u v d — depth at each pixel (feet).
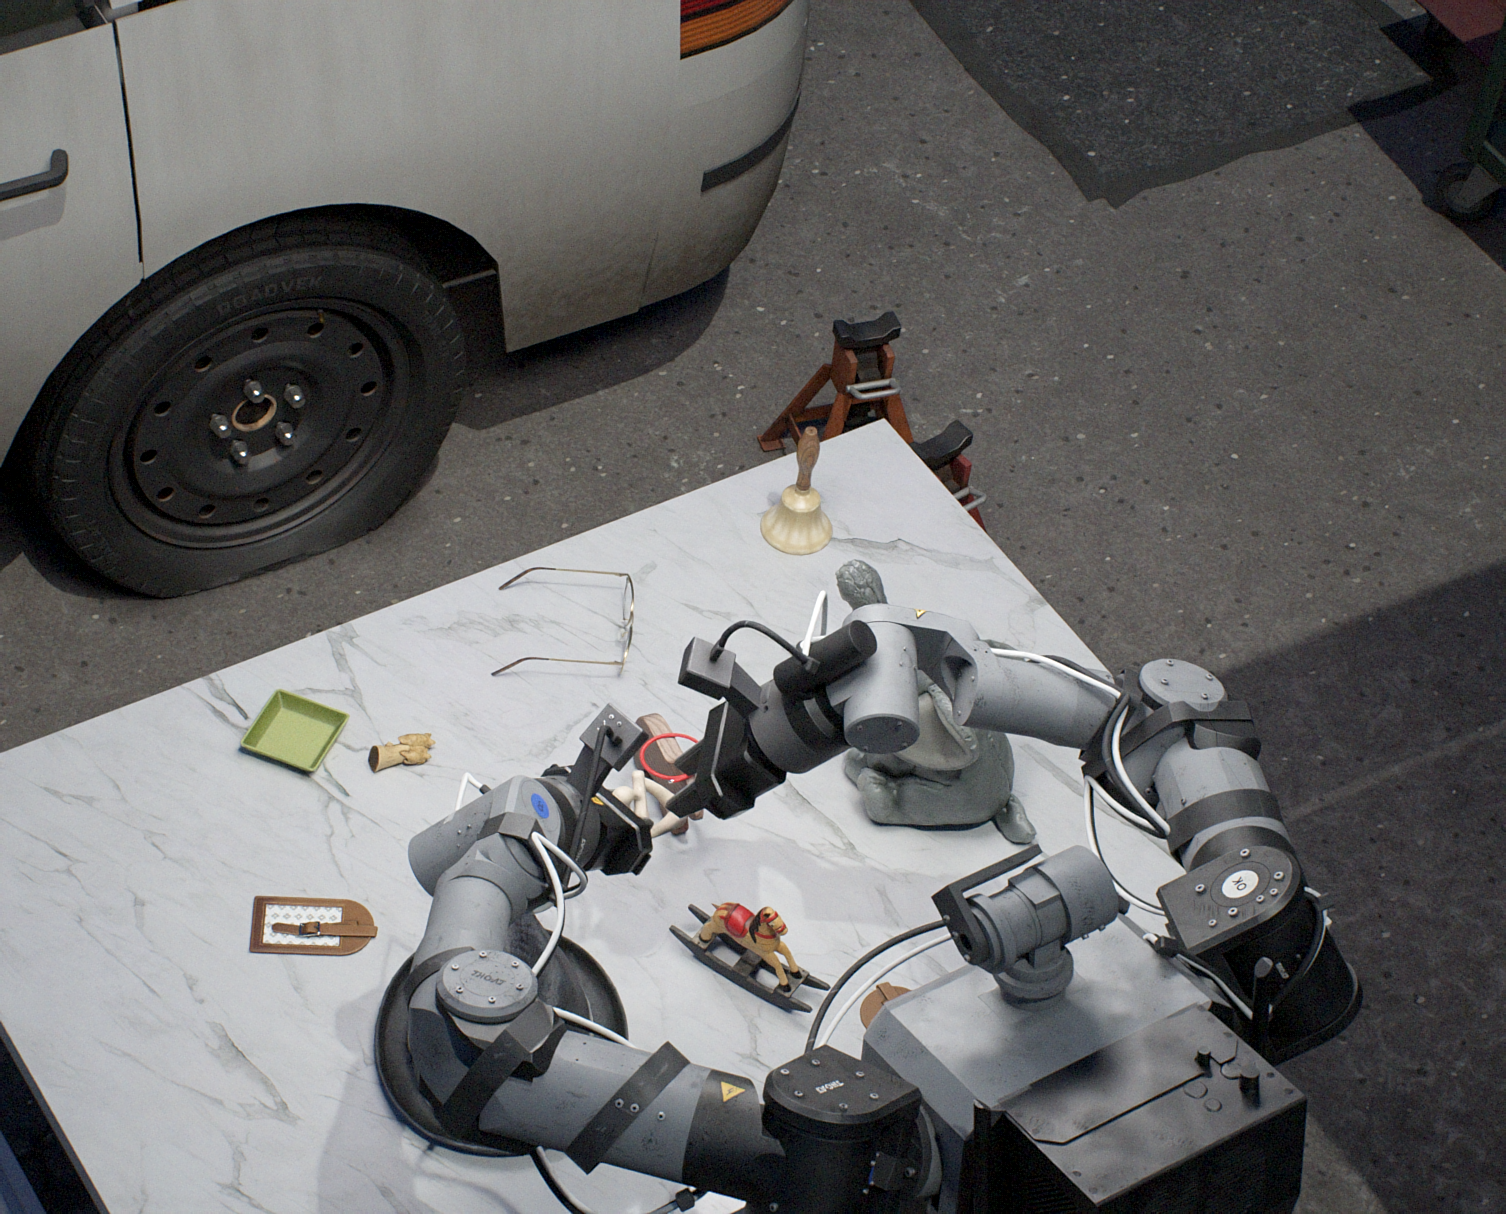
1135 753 9.628
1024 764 11.810
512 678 11.875
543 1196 10.452
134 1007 10.799
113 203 13.412
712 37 14.533
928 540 12.511
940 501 12.655
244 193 13.722
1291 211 17.777
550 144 14.425
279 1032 10.780
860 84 18.195
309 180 13.854
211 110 13.398
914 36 18.515
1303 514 16.257
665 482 16.035
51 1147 13.272
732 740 9.850
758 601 12.228
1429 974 14.436
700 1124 8.278
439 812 11.439
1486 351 17.158
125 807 11.340
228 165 13.592
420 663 11.886
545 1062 8.352
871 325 15.551
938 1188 8.483
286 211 13.904
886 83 18.219
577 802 9.520
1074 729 9.637
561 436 16.185
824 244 17.293
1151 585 15.850
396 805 11.444
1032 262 17.335
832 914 11.289
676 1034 10.904
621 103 14.476
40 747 11.484
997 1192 8.450
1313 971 8.881
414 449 15.437
